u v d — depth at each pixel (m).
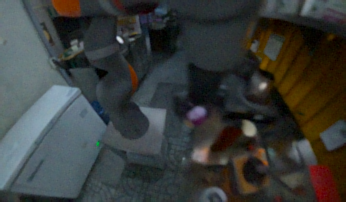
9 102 0.504
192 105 0.229
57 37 2.271
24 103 0.651
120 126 0.653
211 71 0.164
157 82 2.254
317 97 0.293
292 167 0.294
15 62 0.508
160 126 0.774
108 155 1.216
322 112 0.260
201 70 0.165
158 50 3.195
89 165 1.004
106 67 0.375
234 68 0.717
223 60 0.130
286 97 0.527
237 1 0.056
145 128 0.727
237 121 0.300
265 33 0.722
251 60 0.571
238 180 0.259
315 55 0.287
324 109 0.251
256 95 0.496
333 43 0.181
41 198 0.584
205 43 0.121
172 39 3.104
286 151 0.353
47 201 0.583
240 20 0.084
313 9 0.162
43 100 0.748
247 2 0.054
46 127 0.550
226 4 0.061
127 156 1.080
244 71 0.658
